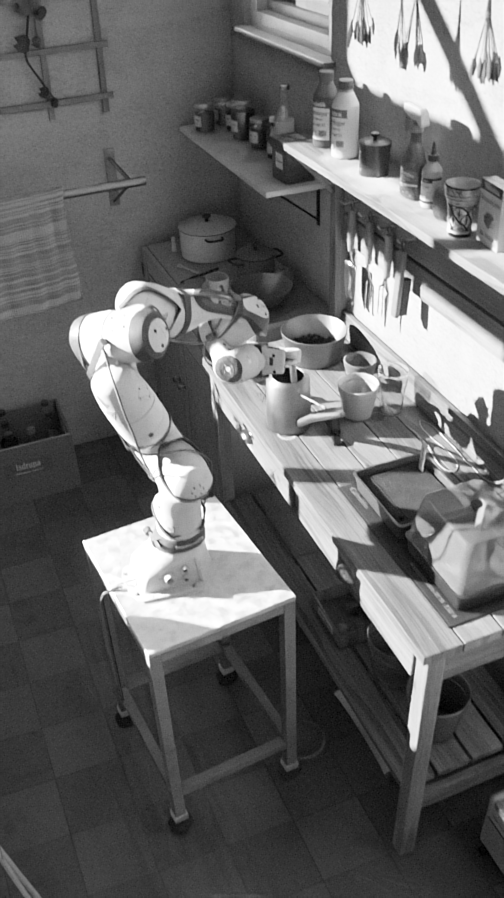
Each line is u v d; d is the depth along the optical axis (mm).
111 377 1741
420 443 2424
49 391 3779
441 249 1903
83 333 1780
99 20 3027
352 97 2309
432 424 2497
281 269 3151
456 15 1939
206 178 3513
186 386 3411
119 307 1809
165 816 2456
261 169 2854
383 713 2388
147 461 1955
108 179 3360
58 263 3074
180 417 3667
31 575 3291
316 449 2420
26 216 2938
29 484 3618
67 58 3059
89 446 3966
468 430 2332
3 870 2329
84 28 3023
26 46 2946
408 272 2416
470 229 1915
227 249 3356
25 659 2954
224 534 2269
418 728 1980
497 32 1824
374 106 2393
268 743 2411
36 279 3069
